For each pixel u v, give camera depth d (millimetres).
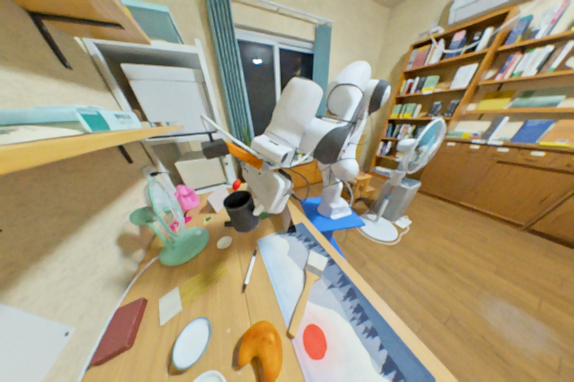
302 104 237
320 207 848
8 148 93
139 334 276
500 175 1335
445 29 1577
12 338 176
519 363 620
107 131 237
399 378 217
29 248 217
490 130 1373
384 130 2258
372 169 2611
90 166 356
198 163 789
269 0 1355
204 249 459
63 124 189
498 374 598
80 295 264
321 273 361
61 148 126
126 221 422
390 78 2188
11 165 92
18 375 172
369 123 2683
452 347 680
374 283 965
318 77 1876
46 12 303
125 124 283
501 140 1295
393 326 273
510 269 996
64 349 222
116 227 383
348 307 303
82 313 259
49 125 184
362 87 394
